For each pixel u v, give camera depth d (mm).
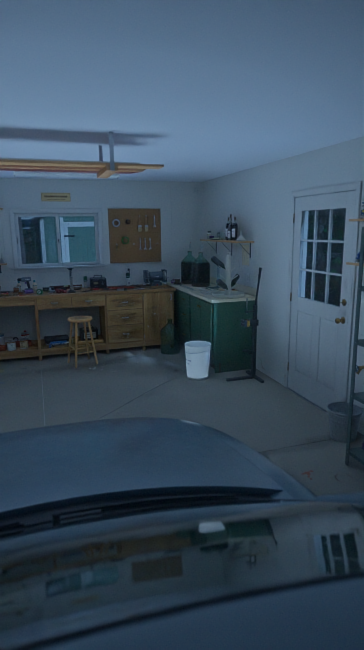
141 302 6319
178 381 5177
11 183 6068
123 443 1834
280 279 4890
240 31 1611
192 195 6887
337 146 3828
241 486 1435
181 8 1436
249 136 3478
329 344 4150
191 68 1978
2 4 1396
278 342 5036
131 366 5762
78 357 6197
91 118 2849
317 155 4101
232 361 5495
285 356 4884
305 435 3800
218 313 5308
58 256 6493
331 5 1429
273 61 1907
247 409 4357
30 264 6395
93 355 6286
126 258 6735
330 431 3745
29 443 1917
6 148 3857
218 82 2174
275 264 4967
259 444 3653
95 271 6652
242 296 5433
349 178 3716
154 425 2124
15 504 1324
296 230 4521
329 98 2470
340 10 1463
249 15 1490
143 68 1971
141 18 1501
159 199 6740
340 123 3076
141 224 6705
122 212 6583
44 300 5900
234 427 3969
